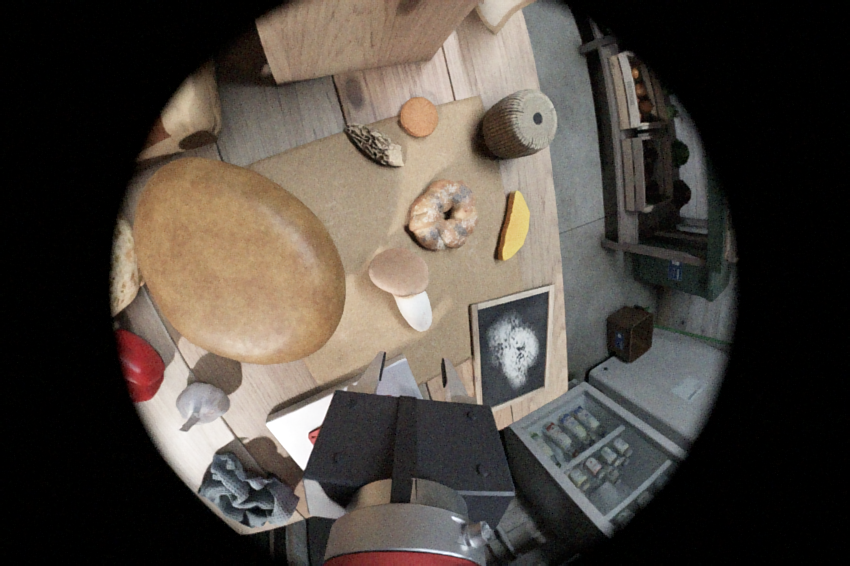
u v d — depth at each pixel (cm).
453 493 12.8
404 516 10.4
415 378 41.2
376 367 24.1
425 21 21.3
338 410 17.4
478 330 41.8
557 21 113.8
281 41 18.2
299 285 22.5
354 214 32.3
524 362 47.3
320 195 30.4
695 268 135.1
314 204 30.5
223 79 24.1
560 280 45.8
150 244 19.1
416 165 33.2
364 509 11.0
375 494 12.1
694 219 150.4
